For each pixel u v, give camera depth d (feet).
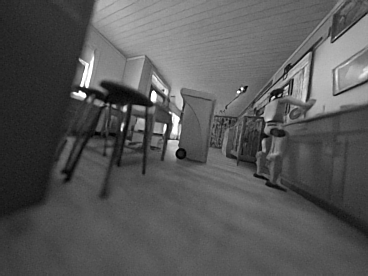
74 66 1.130
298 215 1.743
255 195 2.210
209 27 5.142
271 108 3.389
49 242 0.762
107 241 0.838
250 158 5.214
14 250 0.686
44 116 0.991
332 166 2.020
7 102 0.808
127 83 8.277
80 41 1.143
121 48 7.633
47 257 0.681
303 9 3.926
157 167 2.830
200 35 5.611
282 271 0.855
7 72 0.789
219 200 1.753
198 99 4.584
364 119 1.685
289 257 0.986
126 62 8.672
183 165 3.516
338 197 1.843
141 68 7.860
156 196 1.544
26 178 0.951
